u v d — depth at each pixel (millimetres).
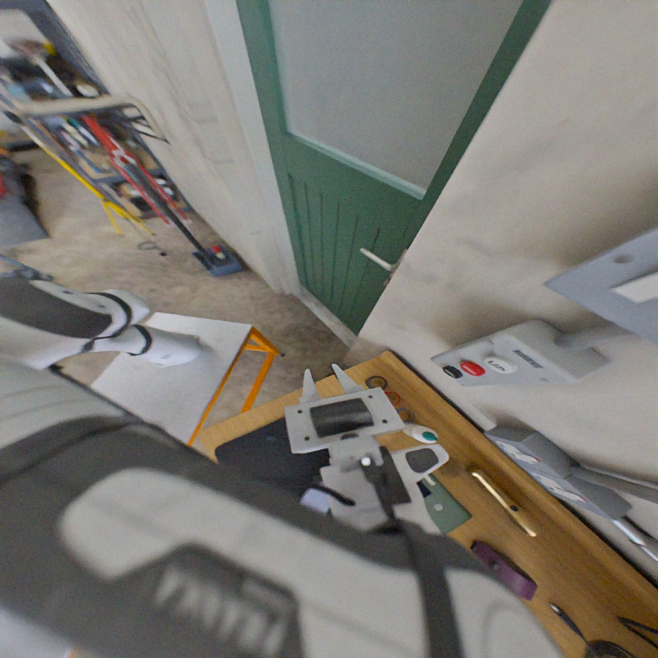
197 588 70
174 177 1900
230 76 534
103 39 790
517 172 164
